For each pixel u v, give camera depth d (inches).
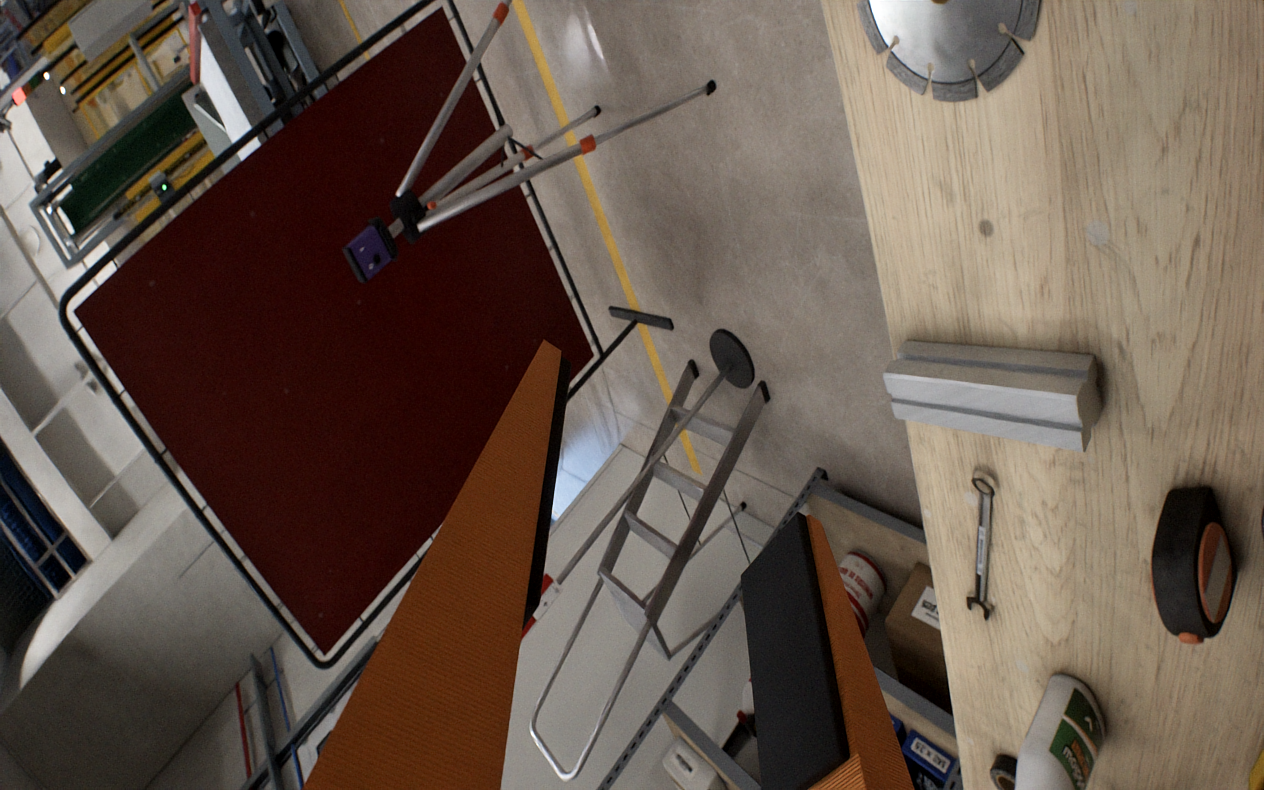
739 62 66.71
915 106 16.92
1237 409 13.68
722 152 75.91
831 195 66.61
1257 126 10.61
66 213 316.86
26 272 443.22
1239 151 11.17
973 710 30.04
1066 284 16.02
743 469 113.86
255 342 77.65
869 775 2.92
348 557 88.48
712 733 95.95
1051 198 15.21
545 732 110.63
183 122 316.55
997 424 18.27
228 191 73.39
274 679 475.13
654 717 80.46
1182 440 15.32
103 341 67.27
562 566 137.21
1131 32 11.91
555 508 254.93
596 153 97.10
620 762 78.48
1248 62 10.20
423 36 84.53
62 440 476.53
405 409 90.60
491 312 96.38
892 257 20.24
